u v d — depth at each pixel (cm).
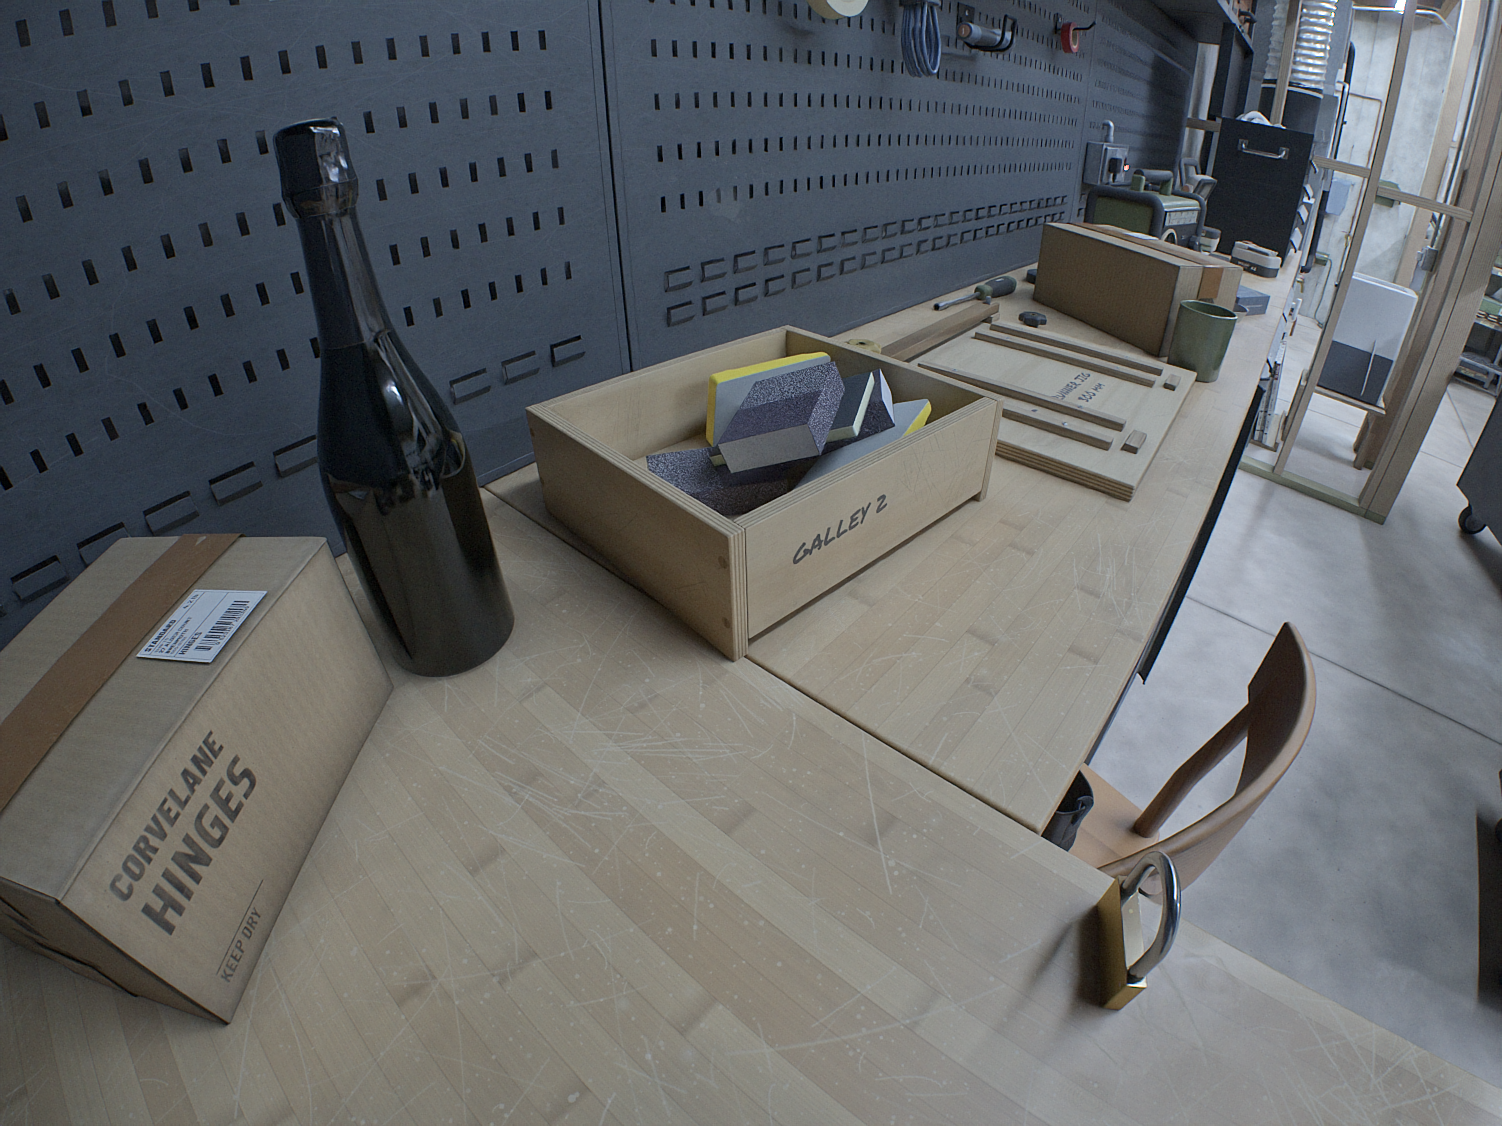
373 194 42.6
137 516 38.3
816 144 74.5
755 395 52.2
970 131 98.5
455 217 48.2
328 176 25.9
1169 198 115.6
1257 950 103.7
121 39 26.1
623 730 37.8
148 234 32.5
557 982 26.1
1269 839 122.7
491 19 42.5
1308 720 48.2
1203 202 119.4
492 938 27.6
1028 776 34.4
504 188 50.1
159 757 21.4
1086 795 68.3
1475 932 95.1
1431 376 187.2
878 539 47.6
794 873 30.5
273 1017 23.4
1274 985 23.5
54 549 34.3
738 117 64.4
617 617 45.7
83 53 24.9
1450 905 101.4
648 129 57.5
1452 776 127.2
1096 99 133.5
